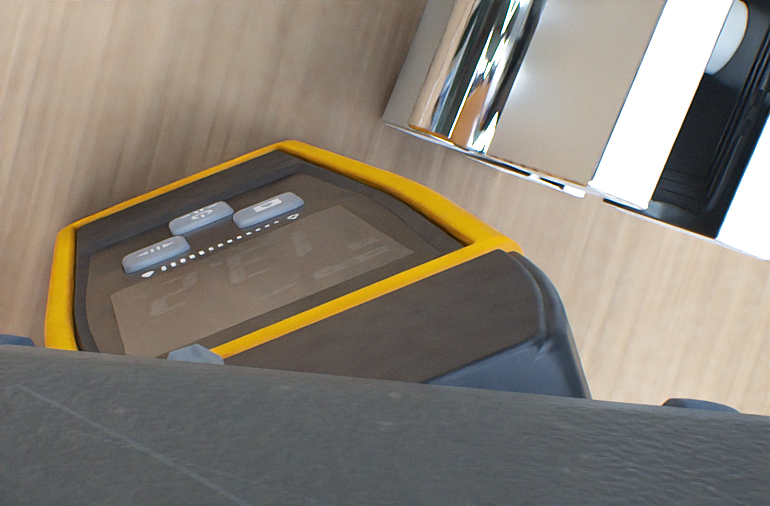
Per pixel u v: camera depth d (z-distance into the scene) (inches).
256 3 9.56
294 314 5.65
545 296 4.81
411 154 9.99
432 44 9.29
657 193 7.02
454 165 10.07
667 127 6.19
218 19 9.54
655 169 6.23
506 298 4.84
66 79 9.46
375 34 9.75
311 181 8.26
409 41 9.80
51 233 9.68
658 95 6.15
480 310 4.82
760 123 6.30
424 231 6.11
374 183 7.32
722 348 10.77
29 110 9.46
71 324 6.76
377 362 4.70
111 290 7.36
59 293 7.42
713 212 6.45
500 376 4.44
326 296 5.74
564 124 6.68
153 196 9.60
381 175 7.33
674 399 5.06
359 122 9.87
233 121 9.72
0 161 9.51
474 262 5.30
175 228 8.21
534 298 4.74
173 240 7.87
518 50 7.66
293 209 7.67
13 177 9.55
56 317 6.88
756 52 6.48
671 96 6.16
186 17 9.50
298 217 7.42
